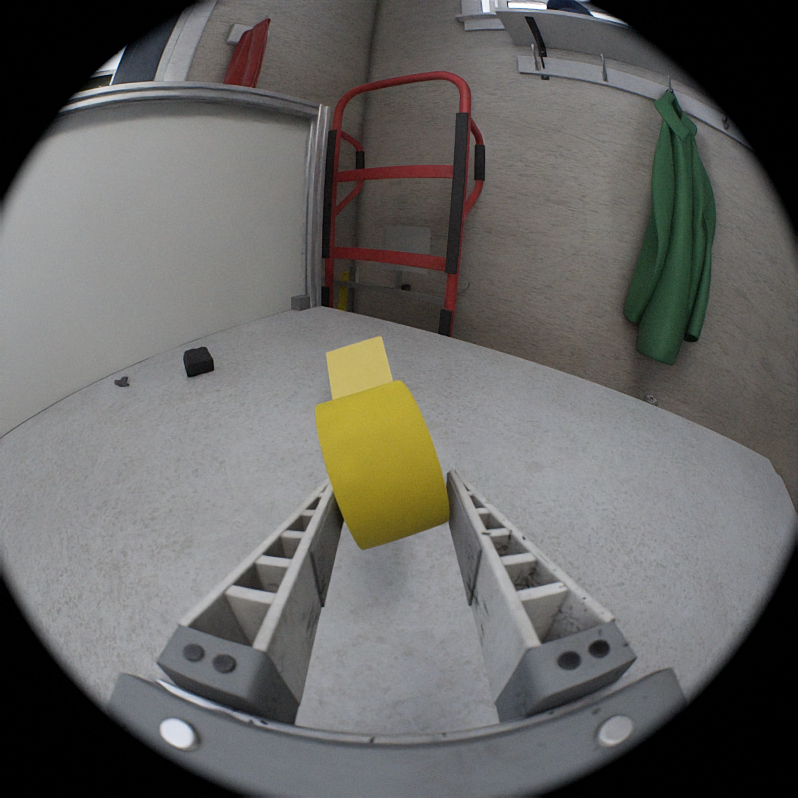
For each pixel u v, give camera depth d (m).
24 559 0.094
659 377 0.768
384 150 0.980
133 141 0.283
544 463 0.326
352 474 0.106
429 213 1.011
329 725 0.098
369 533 0.109
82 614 0.098
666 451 0.338
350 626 0.167
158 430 0.325
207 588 0.171
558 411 0.429
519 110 0.666
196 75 0.373
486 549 0.073
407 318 1.236
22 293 0.212
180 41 0.235
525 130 0.697
